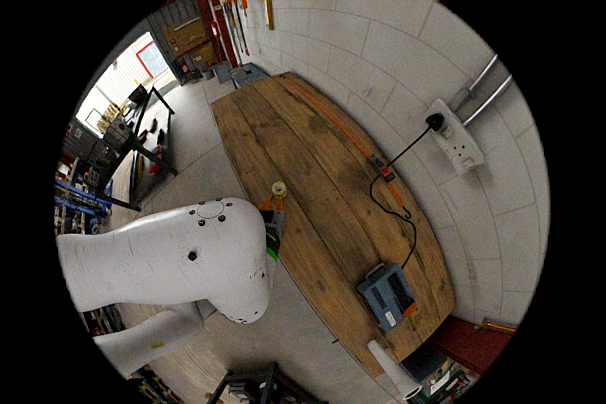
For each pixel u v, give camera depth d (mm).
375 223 557
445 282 477
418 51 177
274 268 265
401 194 587
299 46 564
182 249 90
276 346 1101
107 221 1369
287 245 539
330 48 438
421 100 310
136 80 2205
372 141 652
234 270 111
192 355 953
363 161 622
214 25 921
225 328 1134
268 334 1141
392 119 484
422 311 449
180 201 1471
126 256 61
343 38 340
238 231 116
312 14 291
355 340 436
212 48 1828
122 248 61
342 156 626
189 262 90
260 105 713
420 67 220
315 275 512
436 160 396
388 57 283
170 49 1087
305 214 579
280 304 1232
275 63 918
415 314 449
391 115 475
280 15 385
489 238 240
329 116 679
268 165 615
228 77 2023
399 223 560
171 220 98
